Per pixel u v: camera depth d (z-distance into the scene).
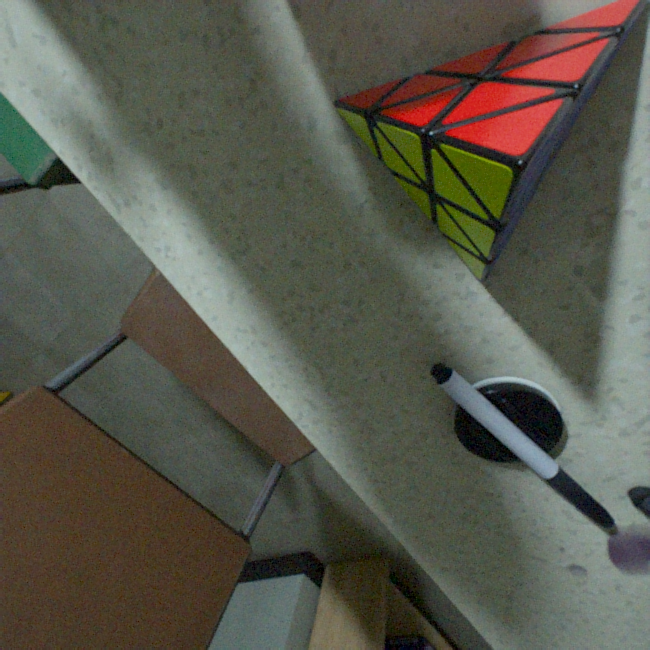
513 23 0.124
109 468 0.486
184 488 1.691
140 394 1.438
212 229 0.190
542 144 0.076
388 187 0.159
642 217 0.141
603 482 0.205
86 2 0.154
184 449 1.542
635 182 0.137
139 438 1.587
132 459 0.509
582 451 0.199
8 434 0.440
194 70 0.156
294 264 0.188
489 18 0.125
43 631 0.379
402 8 0.129
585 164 0.138
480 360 0.188
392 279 0.179
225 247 0.193
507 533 0.244
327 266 0.184
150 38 0.154
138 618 0.428
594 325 0.165
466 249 0.148
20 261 1.252
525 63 0.107
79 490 0.454
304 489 1.469
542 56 0.106
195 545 0.503
